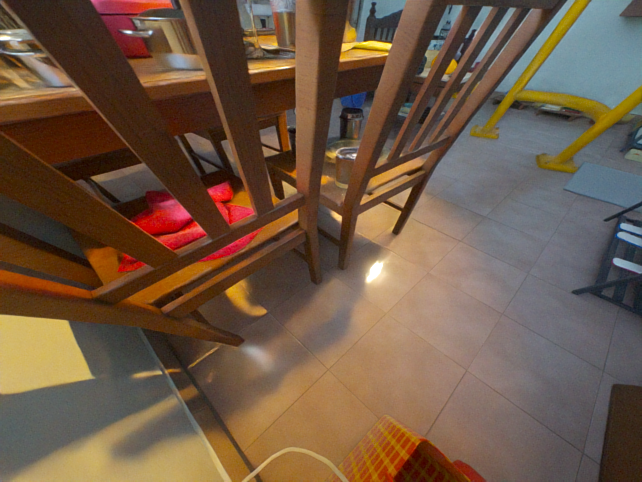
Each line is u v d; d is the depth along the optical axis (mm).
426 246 1011
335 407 598
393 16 2116
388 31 2208
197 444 463
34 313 204
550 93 1559
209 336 520
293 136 619
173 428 448
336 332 737
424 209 1199
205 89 353
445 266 934
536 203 1254
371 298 825
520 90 1598
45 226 722
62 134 317
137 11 383
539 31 392
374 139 367
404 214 926
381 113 327
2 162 127
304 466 521
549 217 1170
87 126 328
